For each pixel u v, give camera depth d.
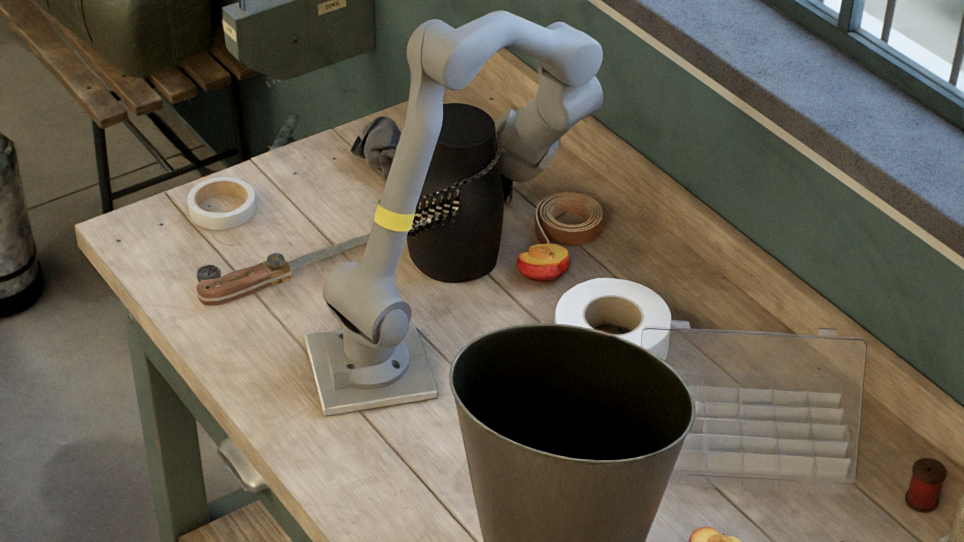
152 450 2.768
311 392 2.246
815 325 2.295
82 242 2.511
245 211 2.508
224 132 3.998
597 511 1.801
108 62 3.603
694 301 2.394
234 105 3.766
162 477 2.777
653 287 2.416
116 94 3.567
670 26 2.315
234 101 3.759
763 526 2.072
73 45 3.683
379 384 2.227
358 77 3.274
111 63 3.595
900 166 2.065
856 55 2.247
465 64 2.033
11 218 3.513
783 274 2.323
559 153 2.663
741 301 2.395
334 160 2.644
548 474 1.771
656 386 1.880
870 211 2.150
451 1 2.861
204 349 2.309
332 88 3.394
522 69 2.708
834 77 2.214
